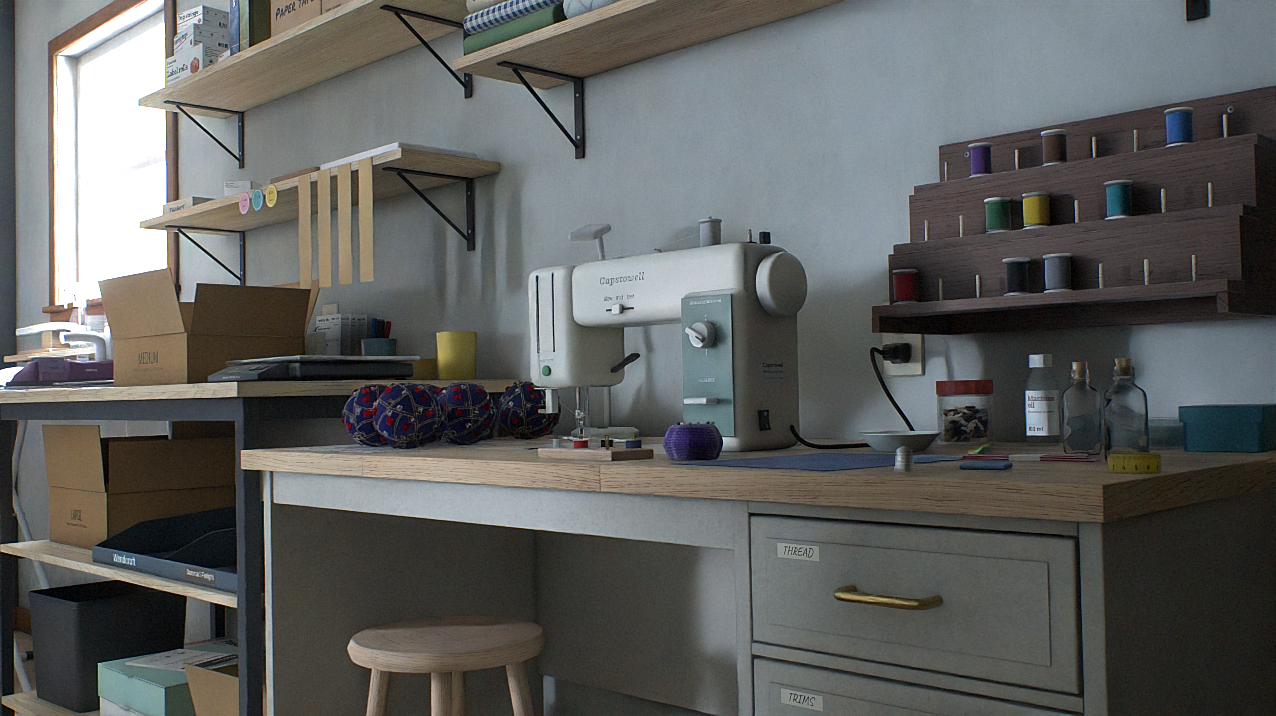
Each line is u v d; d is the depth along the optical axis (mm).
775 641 1190
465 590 2178
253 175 3189
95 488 2682
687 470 1237
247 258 3210
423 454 1650
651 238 2142
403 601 2085
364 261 2362
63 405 2591
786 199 1928
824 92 1876
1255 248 1333
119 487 2661
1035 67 1628
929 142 1743
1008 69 1656
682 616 2024
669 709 2106
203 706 2278
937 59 1735
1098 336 1565
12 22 4522
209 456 2802
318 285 2563
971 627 1036
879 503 1072
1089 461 1186
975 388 1555
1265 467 1186
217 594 2067
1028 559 1001
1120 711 971
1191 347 1481
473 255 2510
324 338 2616
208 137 3377
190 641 3445
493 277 2462
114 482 2653
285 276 3066
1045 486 961
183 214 2941
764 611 1200
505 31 2105
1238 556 1168
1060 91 1603
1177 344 1493
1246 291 1308
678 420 2094
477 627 1934
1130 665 987
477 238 2500
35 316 4352
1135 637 996
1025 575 1001
